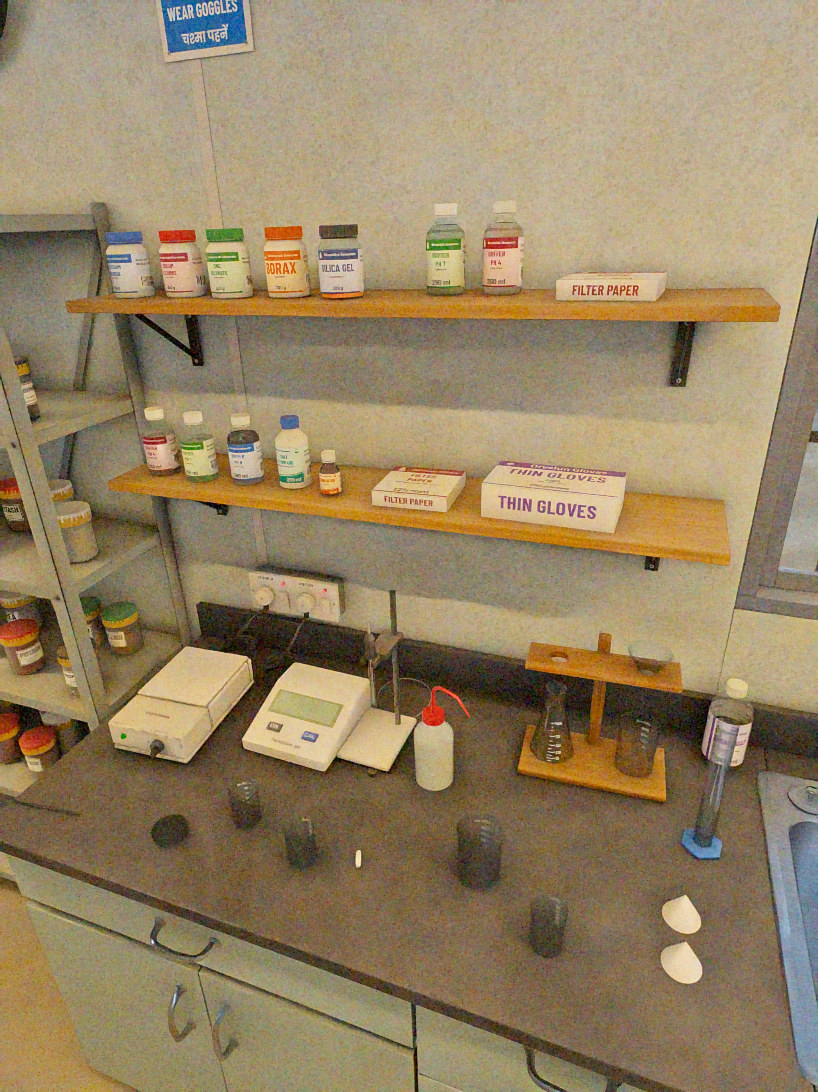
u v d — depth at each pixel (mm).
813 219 969
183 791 1263
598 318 915
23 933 1961
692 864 1087
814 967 1125
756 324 1047
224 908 1044
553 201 1075
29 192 1407
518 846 1128
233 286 1144
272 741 1326
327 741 1307
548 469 1160
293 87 1141
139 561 1749
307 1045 1153
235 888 1075
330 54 1101
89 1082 1615
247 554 1609
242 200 1254
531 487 1086
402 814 1196
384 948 978
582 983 925
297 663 1488
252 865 1112
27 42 1274
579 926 999
